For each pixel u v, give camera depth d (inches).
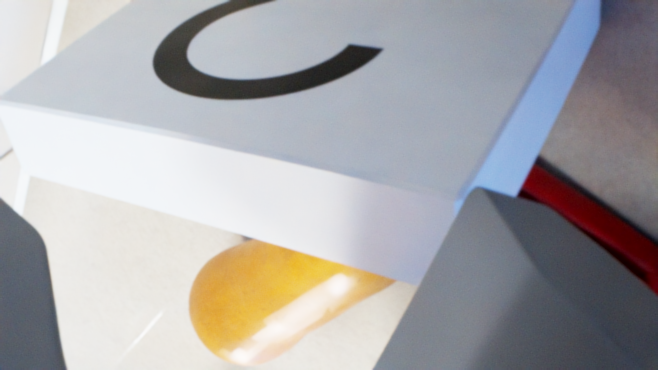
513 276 3.41
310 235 6.23
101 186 7.71
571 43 6.80
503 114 5.54
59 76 7.89
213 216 6.89
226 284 13.58
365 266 6.06
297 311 12.61
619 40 7.92
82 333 23.83
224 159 6.26
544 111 6.42
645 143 8.56
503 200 3.88
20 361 2.18
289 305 12.57
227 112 6.50
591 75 8.49
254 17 7.78
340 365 16.28
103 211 18.10
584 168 9.44
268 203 6.29
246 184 6.30
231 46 7.40
